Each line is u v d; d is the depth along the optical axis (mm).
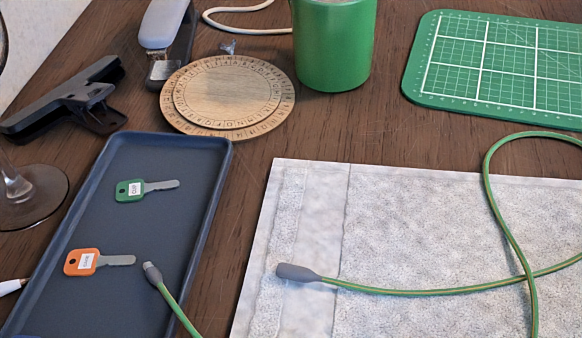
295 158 479
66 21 647
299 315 369
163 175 466
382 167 461
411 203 432
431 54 572
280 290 383
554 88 524
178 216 434
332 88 532
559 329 353
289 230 419
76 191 463
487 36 590
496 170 458
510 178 446
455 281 382
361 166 463
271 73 551
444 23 612
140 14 662
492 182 444
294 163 469
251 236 422
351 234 414
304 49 514
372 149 482
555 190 434
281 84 545
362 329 360
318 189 447
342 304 373
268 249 408
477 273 385
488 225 414
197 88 533
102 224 432
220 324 372
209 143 486
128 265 403
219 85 537
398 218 422
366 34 503
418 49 579
